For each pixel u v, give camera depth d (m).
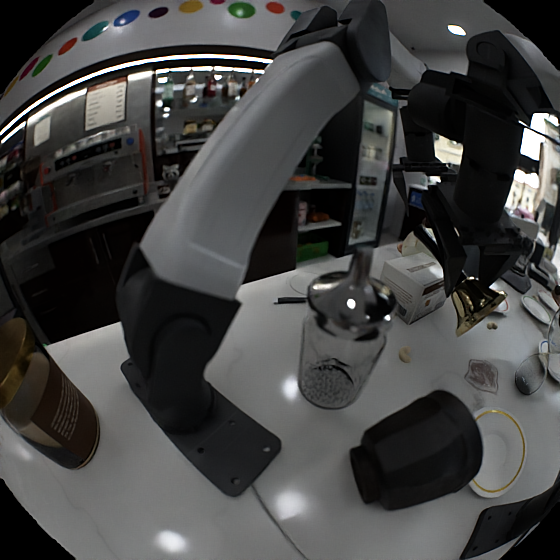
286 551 0.083
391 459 0.101
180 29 0.767
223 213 0.115
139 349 0.101
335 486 0.134
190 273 0.108
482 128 0.095
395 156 2.725
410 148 0.316
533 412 0.137
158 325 0.105
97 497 0.080
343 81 0.115
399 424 0.122
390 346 0.270
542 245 0.522
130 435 0.152
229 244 0.124
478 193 0.138
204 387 0.171
